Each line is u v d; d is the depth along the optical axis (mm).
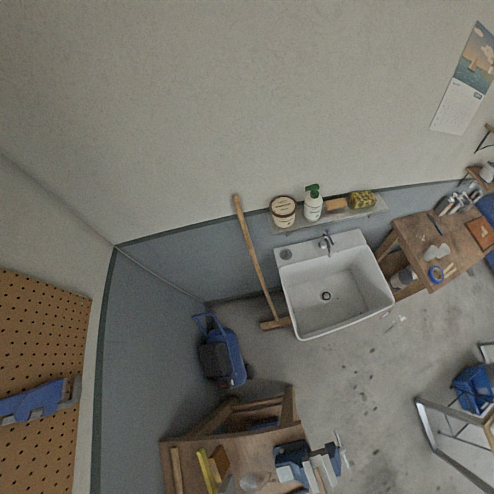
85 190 316
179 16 158
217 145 422
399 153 645
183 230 631
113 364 342
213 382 993
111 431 216
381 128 525
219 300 1455
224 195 572
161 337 682
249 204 647
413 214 1182
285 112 409
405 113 488
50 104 141
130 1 108
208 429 545
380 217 1060
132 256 631
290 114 417
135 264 656
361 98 421
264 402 925
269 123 422
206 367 832
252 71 300
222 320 1439
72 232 325
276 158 522
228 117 371
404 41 285
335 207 713
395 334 1447
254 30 227
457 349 1304
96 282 395
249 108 371
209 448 359
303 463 301
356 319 843
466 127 582
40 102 127
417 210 1163
